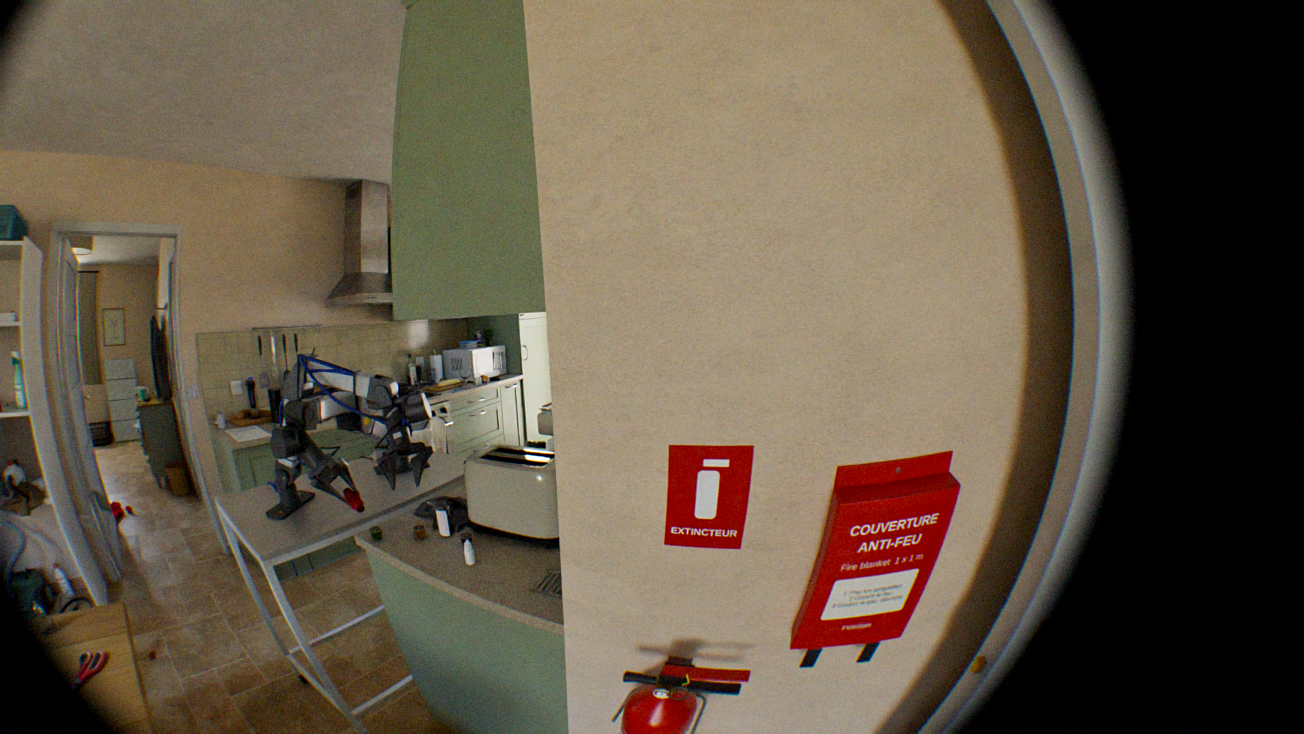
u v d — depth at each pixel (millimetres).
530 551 811
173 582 1132
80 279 2694
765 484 369
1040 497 125
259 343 2124
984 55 161
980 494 196
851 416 320
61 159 836
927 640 183
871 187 301
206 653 760
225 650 841
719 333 403
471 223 611
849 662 252
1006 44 129
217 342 1908
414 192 679
